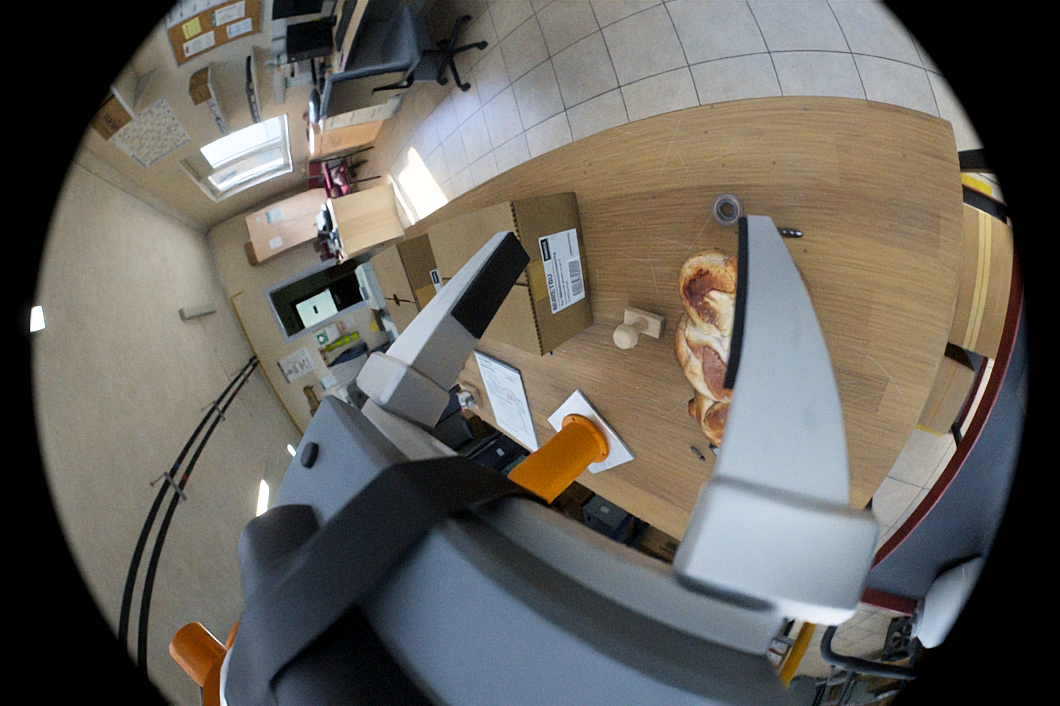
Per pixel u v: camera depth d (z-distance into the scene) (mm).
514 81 1083
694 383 273
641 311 354
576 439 537
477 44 1000
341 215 2525
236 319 3252
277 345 3868
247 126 1292
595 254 377
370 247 3858
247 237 3104
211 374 1988
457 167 1777
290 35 585
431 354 70
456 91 1379
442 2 945
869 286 138
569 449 522
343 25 605
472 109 1382
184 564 552
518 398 756
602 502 1928
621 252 345
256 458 2305
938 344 82
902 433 130
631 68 712
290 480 51
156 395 942
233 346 2886
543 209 321
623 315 391
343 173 2624
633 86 757
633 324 338
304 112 1678
